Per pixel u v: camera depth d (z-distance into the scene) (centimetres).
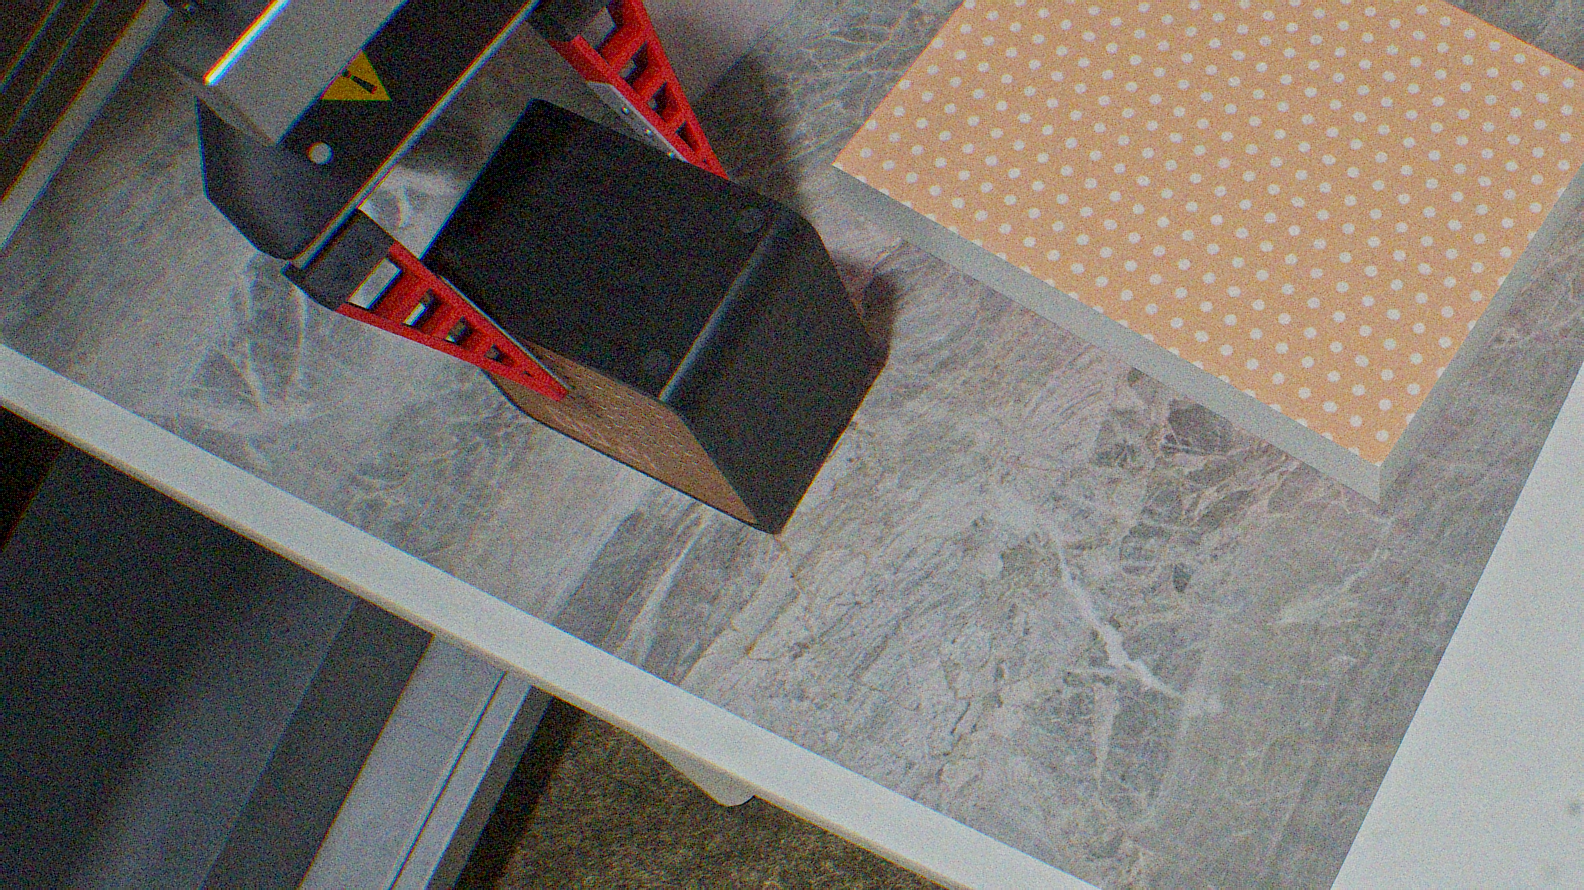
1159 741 63.3
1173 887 61.7
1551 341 67.7
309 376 67.9
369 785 125.9
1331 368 64.1
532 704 130.3
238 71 44.6
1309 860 62.0
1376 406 63.6
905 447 66.7
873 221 69.4
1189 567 65.2
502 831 140.1
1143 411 67.0
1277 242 65.6
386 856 124.3
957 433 66.8
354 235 53.0
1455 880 61.8
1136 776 62.9
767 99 71.2
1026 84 67.7
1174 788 62.8
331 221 52.0
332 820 125.1
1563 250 68.8
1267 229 65.8
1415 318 64.6
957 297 68.5
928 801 62.7
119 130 71.5
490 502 66.2
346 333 68.4
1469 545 65.3
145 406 67.6
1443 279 65.1
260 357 68.2
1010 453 66.6
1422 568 65.1
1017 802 62.7
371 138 52.0
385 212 70.0
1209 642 64.3
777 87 71.4
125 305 69.0
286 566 120.2
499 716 128.5
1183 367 64.9
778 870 139.0
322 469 66.7
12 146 73.9
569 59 57.2
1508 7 72.1
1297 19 68.4
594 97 71.4
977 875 62.1
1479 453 66.4
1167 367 65.7
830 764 63.3
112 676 117.9
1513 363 67.4
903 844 62.4
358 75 51.4
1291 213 65.9
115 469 122.5
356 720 123.9
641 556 65.5
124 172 70.8
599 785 141.1
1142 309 64.9
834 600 64.9
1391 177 66.3
